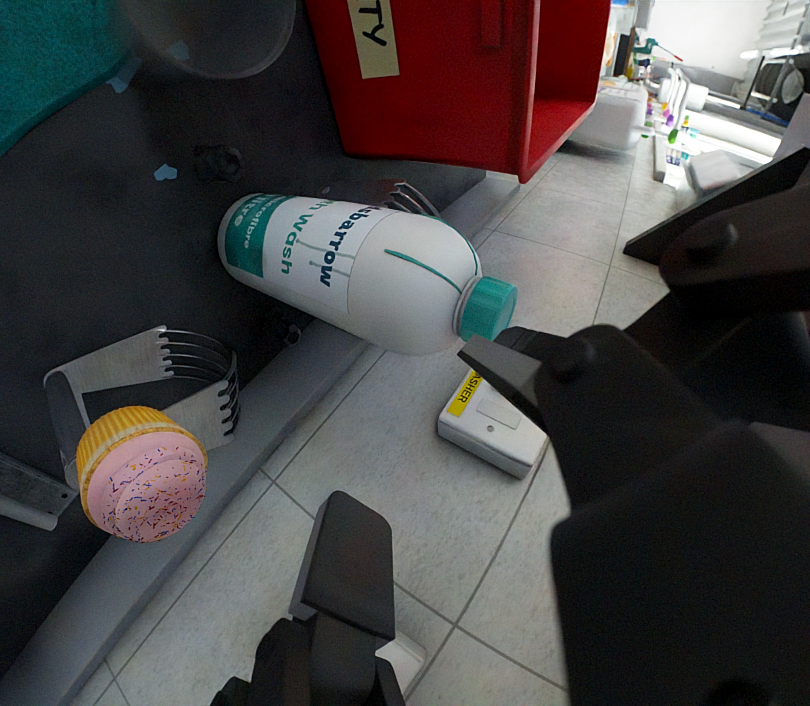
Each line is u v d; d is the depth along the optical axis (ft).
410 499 0.799
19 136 0.280
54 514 0.538
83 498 0.286
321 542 0.202
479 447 0.788
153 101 0.441
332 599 0.165
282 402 0.962
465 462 0.845
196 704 0.495
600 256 1.364
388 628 0.172
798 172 0.631
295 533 0.768
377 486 0.831
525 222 1.614
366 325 0.529
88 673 0.487
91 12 0.260
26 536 0.487
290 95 0.681
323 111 0.789
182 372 0.794
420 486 0.818
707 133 5.063
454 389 0.996
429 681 0.529
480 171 1.836
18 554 0.469
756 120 4.824
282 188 0.818
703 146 5.252
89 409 0.587
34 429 0.477
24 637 0.479
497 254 1.435
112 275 0.539
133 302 0.605
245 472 0.834
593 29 0.907
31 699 0.387
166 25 0.371
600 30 0.895
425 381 1.028
